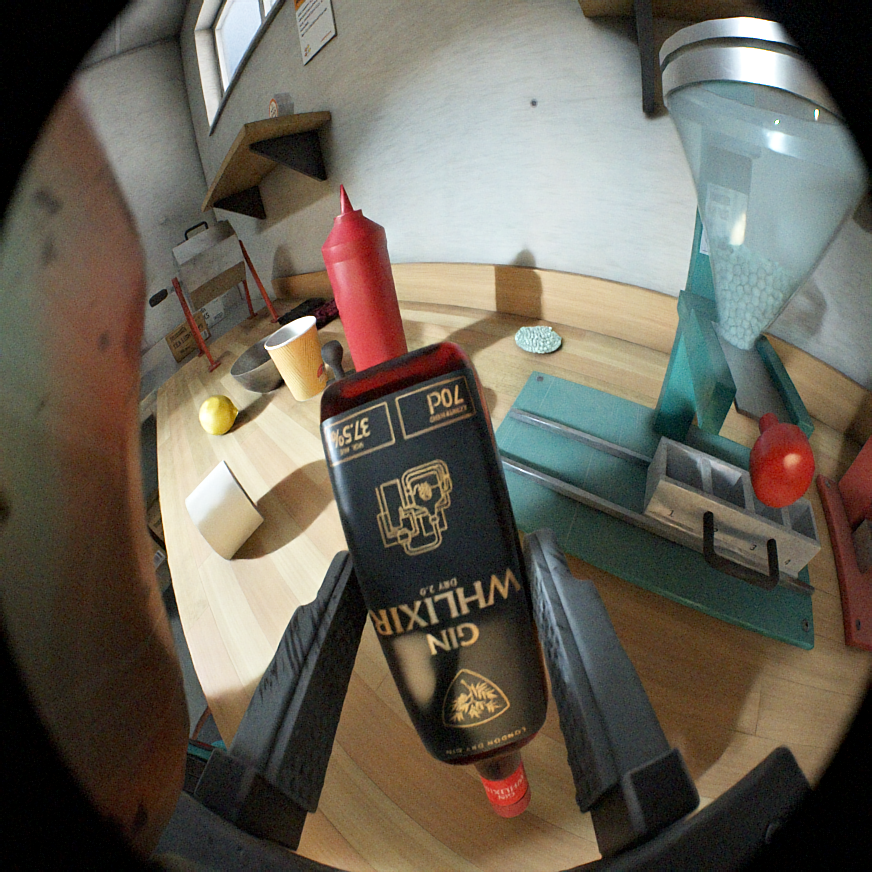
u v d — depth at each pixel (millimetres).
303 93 455
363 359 339
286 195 717
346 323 316
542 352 392
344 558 89
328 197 630
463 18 238
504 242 460
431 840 84
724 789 51
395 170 488
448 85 330
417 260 596
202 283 610
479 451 77
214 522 200
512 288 482
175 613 994
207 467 346
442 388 78
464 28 250
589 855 60
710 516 148
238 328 917
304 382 398
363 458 77
